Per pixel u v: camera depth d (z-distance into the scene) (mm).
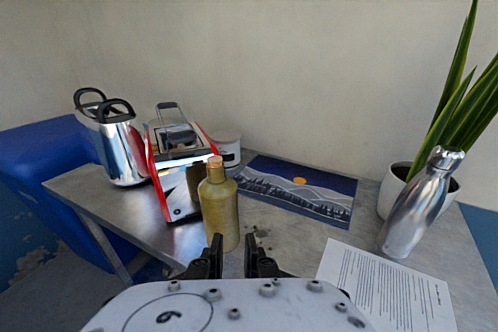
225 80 807
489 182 582
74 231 1008
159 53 888
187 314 68
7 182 966
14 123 1078
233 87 806
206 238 466
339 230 529
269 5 617
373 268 441
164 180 461
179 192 494
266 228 532
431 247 488
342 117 677
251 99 796
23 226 1218
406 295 395
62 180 689
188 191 503
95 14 945
